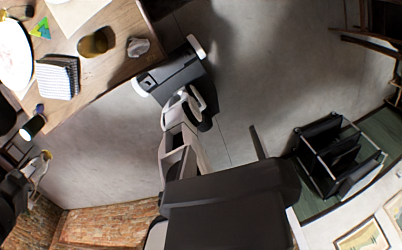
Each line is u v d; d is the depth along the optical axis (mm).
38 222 2069
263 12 920
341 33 944
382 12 404
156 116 1453
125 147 1669
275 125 1627
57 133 1466
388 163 991
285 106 1476
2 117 530
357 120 1679
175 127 659
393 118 1250
